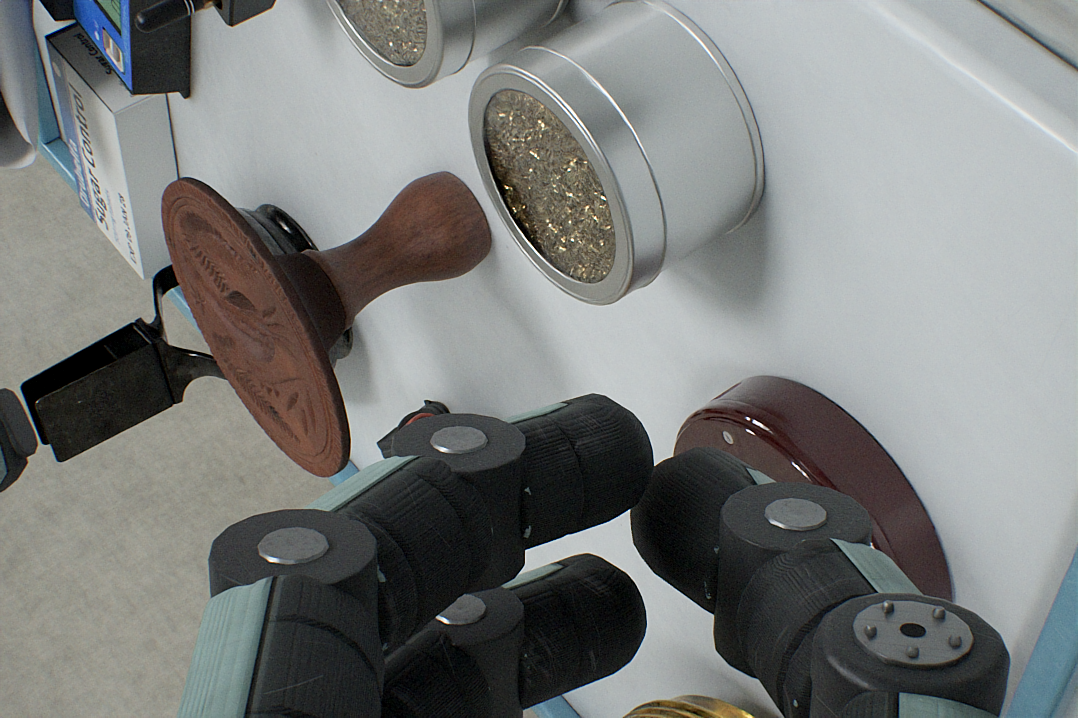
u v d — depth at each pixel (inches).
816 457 19.49
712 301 21.10
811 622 10.64
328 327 23.74
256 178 31.32
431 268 24.68
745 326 20.78
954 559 19.65
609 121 17.93
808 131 18.04
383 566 10.15
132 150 33.31
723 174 18.62
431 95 24.36
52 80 38.38
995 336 17.24
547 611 11.92
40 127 39.32
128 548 38.32
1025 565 18.65
